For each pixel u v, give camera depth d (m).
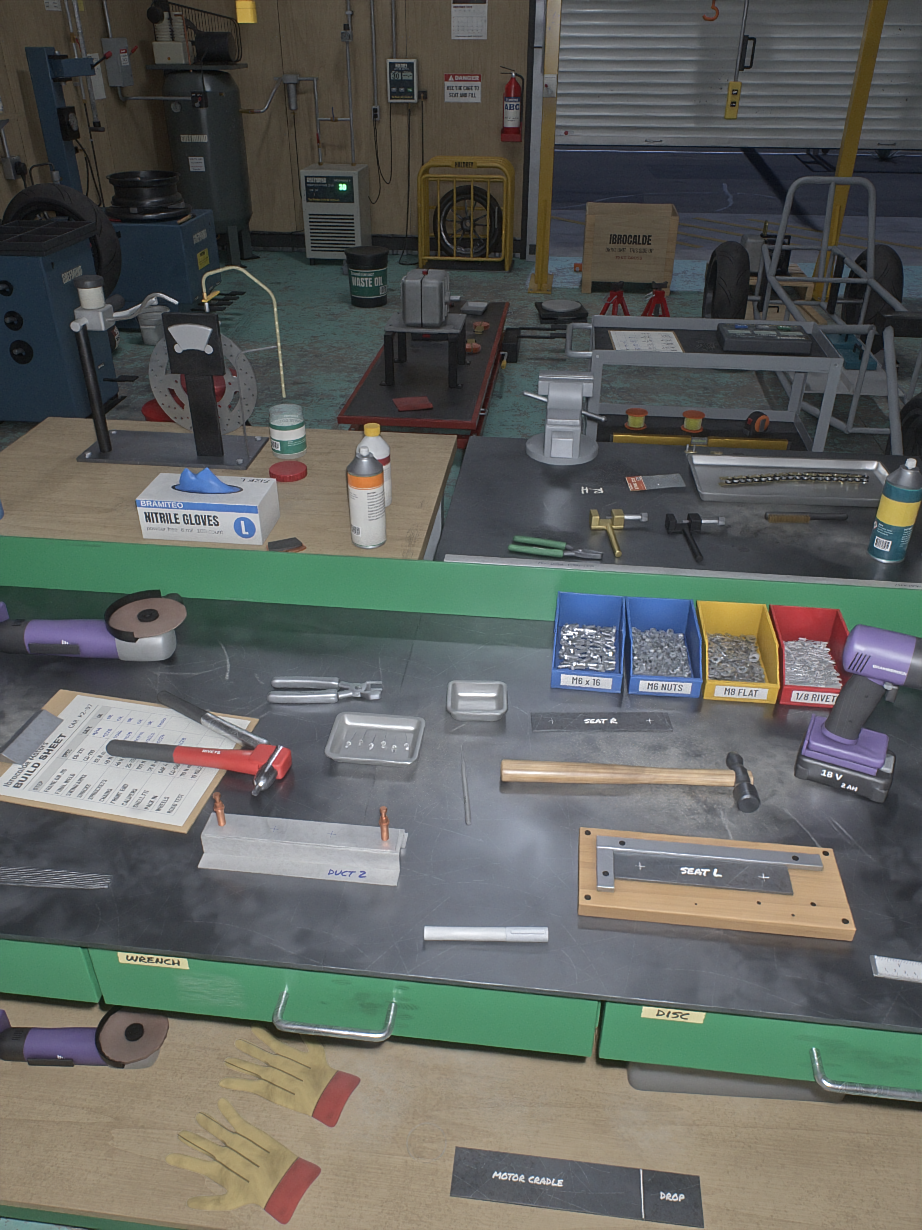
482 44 7.360
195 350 2.016
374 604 1.602
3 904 1.070
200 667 1.463
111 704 1.378
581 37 7.216
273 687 1.420
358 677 1.442
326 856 1.113
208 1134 1.548
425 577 1.561
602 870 1.078
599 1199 1.458
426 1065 1.650
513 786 1.236
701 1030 1.051
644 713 1.361
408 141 7.793
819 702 1.374
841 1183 1.483
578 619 1.544
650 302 6.288
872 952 1.016
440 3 7.248
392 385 4.724
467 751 1.296
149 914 1.059
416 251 8.316
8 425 4.809
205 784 1.234
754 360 2.912
